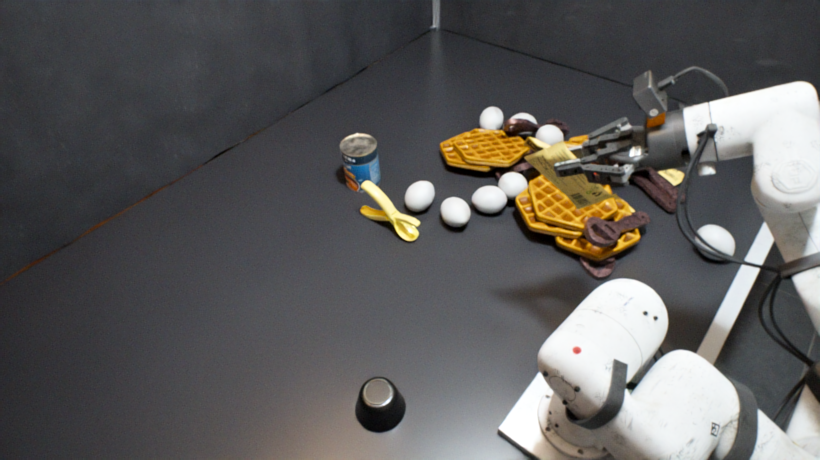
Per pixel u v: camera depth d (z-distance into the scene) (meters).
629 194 1.206
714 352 0.910
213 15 1.222
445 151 1.309
